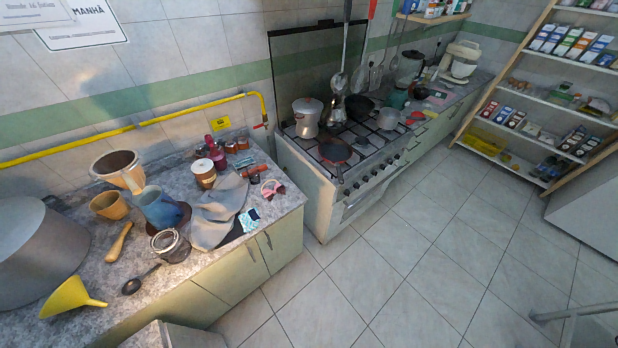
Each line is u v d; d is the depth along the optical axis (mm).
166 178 982
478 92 2299
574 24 1687
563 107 1734
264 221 844
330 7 1093
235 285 1070
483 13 2088
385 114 1377
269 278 1474
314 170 1118
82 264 695
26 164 691
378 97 1694
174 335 711
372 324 1309
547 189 2050
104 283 658
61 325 577
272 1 892
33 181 729
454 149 2645
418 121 1455
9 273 531
